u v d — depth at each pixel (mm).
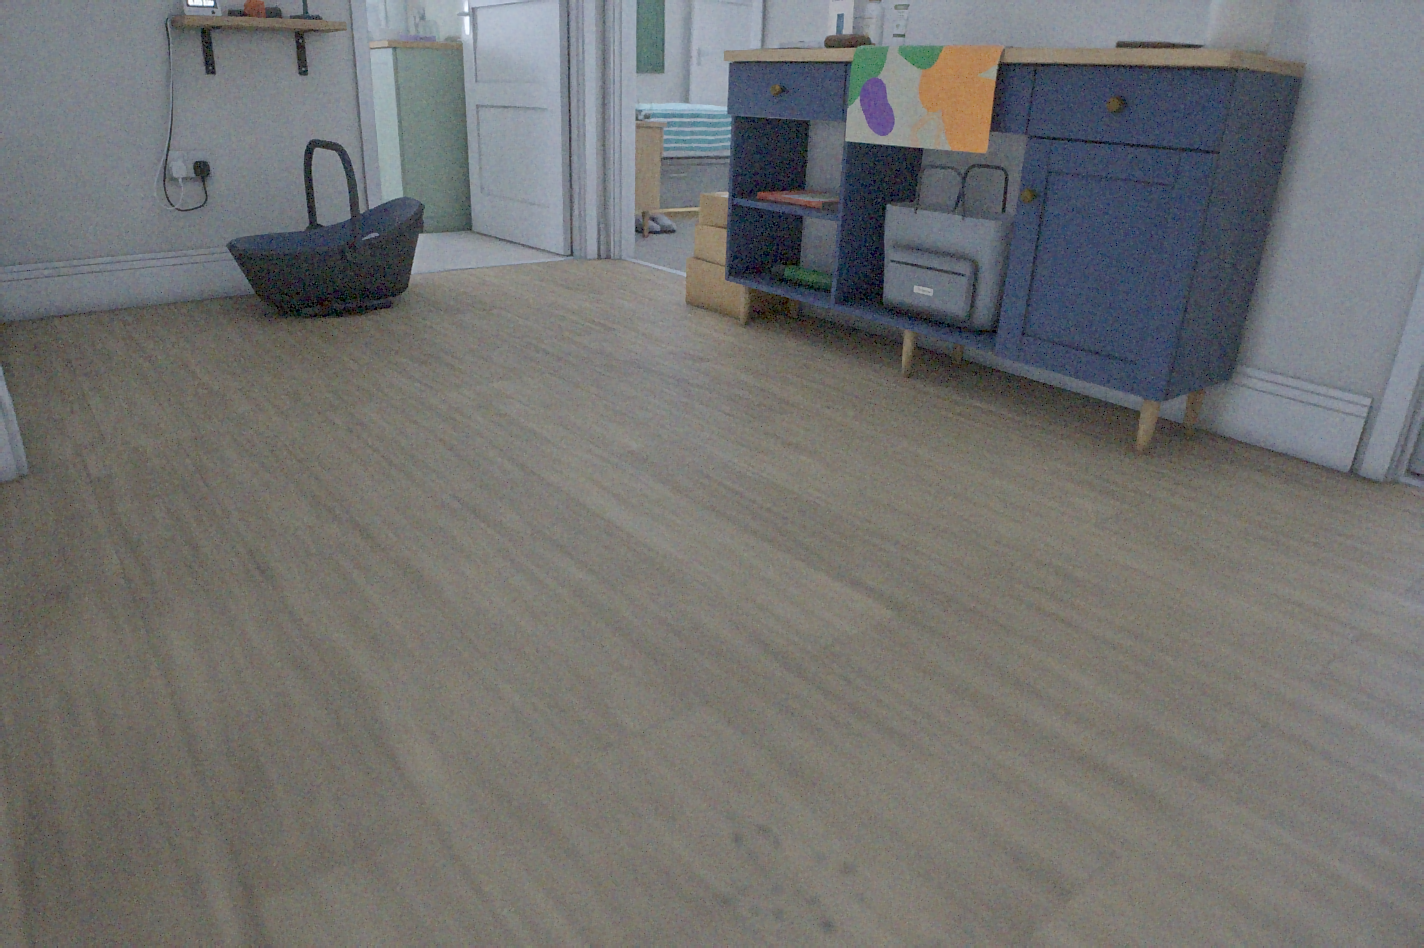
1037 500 1757
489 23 4151
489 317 2988
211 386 2247
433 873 879
